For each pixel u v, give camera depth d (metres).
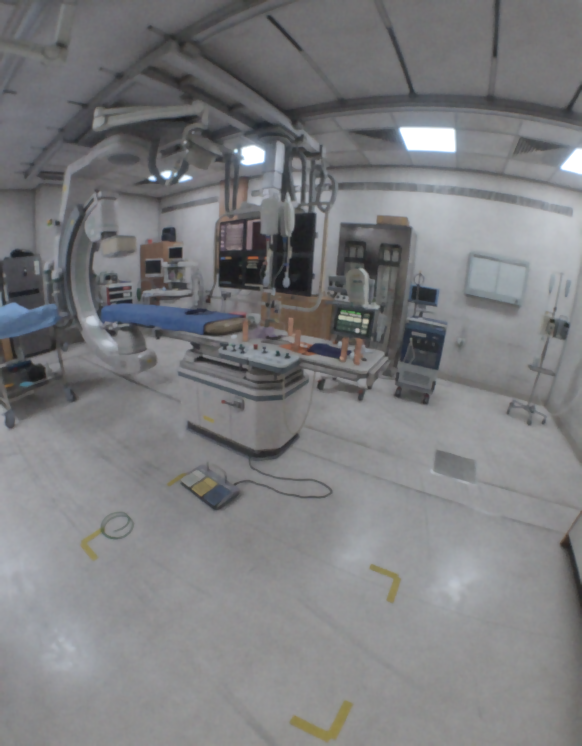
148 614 0.951
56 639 0.728
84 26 0.717
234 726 0.604
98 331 3.148
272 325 4.520
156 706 0.619
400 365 3.120
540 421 2.821
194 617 0.980
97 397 2.741
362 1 0.763
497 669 0.717
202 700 0.674
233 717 0.633
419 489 1.815
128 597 1.002
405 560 1.300
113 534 1.300
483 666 0.746
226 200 3.146
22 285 3.411
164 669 0.755
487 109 1.400
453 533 1.447
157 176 2.288
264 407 1.868
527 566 1.163
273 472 1.933
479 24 0.699
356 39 1.098
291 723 0.628
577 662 0.612
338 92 1.774
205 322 1.998
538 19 0.474
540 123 1.279
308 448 2.224
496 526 1.463
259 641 0.918
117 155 2.079
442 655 0.828
